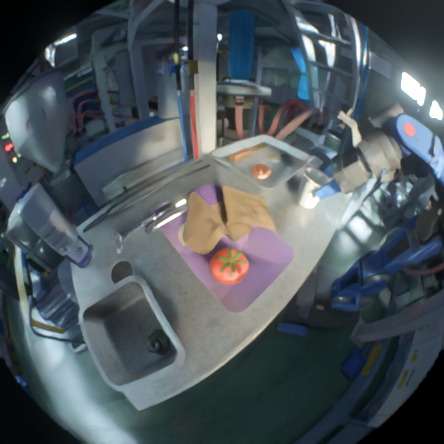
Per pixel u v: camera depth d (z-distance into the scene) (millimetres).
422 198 901
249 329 205
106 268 252
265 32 676
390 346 548
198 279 251
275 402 555
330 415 304
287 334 865
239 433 389
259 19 585
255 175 397
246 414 511
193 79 436
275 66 4094
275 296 235
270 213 337
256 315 218
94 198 858
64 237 181
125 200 356
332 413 312
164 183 394
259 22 455
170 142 1021
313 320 765
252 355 794
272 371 714
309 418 383
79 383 434
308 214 340
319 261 1185
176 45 315
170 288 240
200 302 229
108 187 859
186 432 384
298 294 852
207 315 218
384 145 129
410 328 259
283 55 4683
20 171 522
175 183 393
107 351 149
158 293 234
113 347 167
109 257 266
